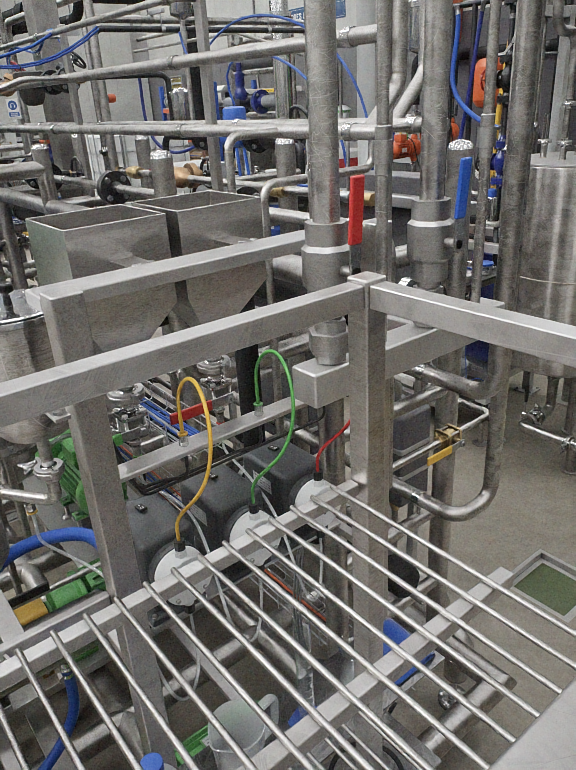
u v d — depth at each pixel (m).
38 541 1.485
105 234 0.915
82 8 4.197
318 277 0.794
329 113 0.726
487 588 0.582
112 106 9.726
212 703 2.127
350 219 0.744
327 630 0.540
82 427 0.787
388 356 0.907
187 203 1.155
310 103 0.727
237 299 1.117
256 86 7.962
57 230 0.891
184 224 0.989
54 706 2.150
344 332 0.840
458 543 2.797
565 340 0.489
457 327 0.567
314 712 0.469
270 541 0.679
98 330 0.962
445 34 0.803
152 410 1.945
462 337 1.009
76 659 1.925
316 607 2.035
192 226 0.999
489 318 0.537
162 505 1.149
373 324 0.660
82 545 2.201
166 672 2.252
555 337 0.494
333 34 0.697
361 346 0.671
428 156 0.865
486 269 3.361
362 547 0.784
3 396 0.445
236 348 0.561
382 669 0.507
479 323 0.547
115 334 0.993
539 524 2.885
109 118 2.961
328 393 0.851
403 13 1.150
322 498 0.724
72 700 1.372
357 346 0.676
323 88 0.714
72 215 1.032
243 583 2.642
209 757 1.101
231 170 1.324
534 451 3.452
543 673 2.162
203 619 2.472
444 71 0.821
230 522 1.141
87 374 0.479
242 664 2.266
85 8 2.771
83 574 1.802
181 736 2.023
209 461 0.899
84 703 2.154
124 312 0.969
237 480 1.210
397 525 0.664
